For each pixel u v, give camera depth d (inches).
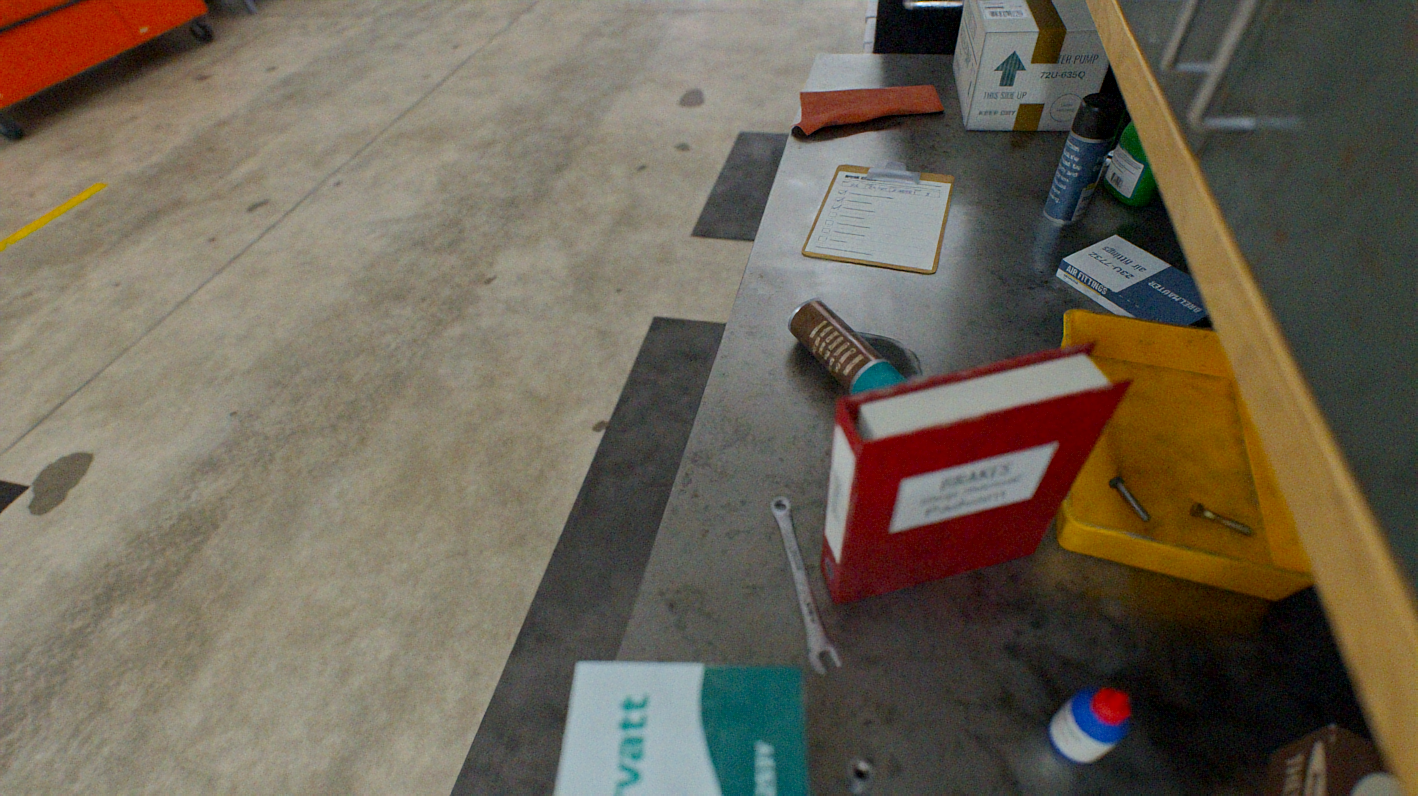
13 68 156.77
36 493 82.19
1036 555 29.11
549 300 99.38
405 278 106.75
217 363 96.37
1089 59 49.72
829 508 25.59
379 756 57.60
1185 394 34.29
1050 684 25.45
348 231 118.40
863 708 25.49
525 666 61.71
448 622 65.61
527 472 77.61
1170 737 23.89
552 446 79.97
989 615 27.50
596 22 182.74
